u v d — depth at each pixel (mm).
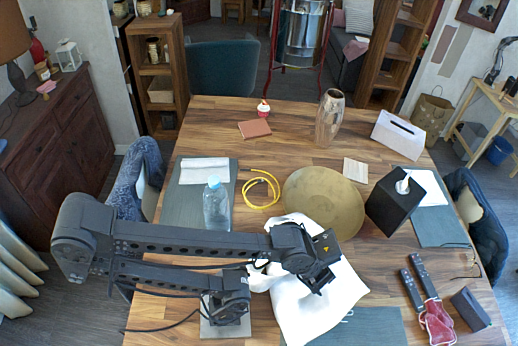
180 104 2057
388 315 744
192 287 525
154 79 2118
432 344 680
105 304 1383
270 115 1355
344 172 1122
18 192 1046
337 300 687
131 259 391
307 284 570
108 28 1434
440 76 2214
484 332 697
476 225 999
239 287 583
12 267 1171
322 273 624
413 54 2226
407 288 789
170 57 1774
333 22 3337
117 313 1361
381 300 778
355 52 2648
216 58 2037
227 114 1335
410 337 701
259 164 1124
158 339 666
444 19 1847
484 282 816
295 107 1420
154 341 661
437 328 681
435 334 675
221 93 2295
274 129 1283
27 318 1243
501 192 2221
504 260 876
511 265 1686
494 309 746
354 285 702
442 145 2611
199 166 1064
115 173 2025
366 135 1316
